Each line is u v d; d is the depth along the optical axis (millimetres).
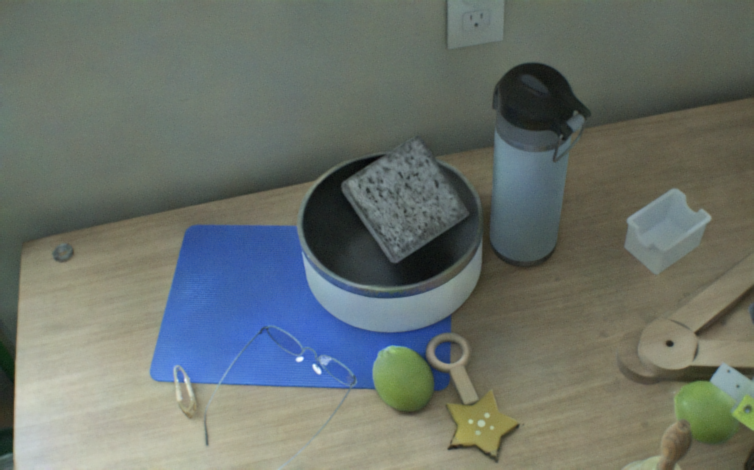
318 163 1162
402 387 891
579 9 1064
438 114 1145
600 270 1040
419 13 1017
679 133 1183
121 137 1051
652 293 1015
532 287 1029
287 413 937
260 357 981
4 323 1254
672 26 1117
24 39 914
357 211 1012
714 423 849
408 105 1121
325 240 1053
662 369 912
